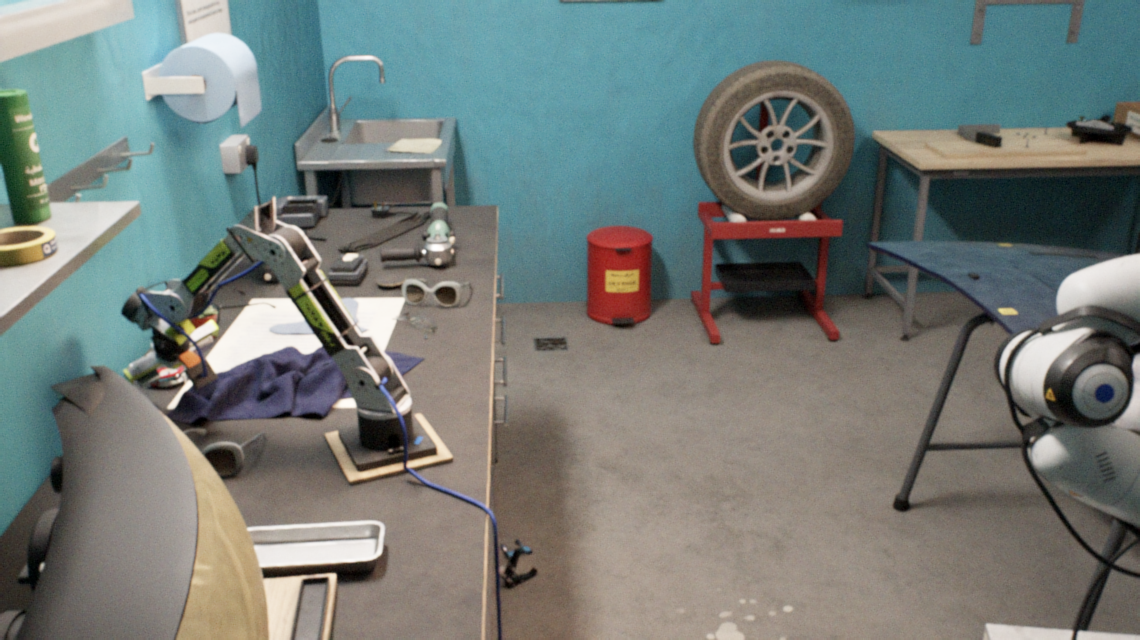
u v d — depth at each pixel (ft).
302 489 5.613
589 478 11.368
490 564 9.039
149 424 3.913
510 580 9.554
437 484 5.650
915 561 9.906
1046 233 16.314
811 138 15.533
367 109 15.021
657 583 9.623
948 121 15.544
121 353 6.974
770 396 13.188
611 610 9.265
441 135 13.921
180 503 3.484
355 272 8.505
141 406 4.029
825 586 9.560
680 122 15.336
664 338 14.940
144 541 3.333
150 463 3.693
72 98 6.309
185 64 7.564
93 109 6.620
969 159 13.808
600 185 15.636
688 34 14.857
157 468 3.663
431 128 14.926
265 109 11.198
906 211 16.052
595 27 14.752
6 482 5.375
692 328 15.276
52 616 3.100
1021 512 10.672
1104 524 10.456
